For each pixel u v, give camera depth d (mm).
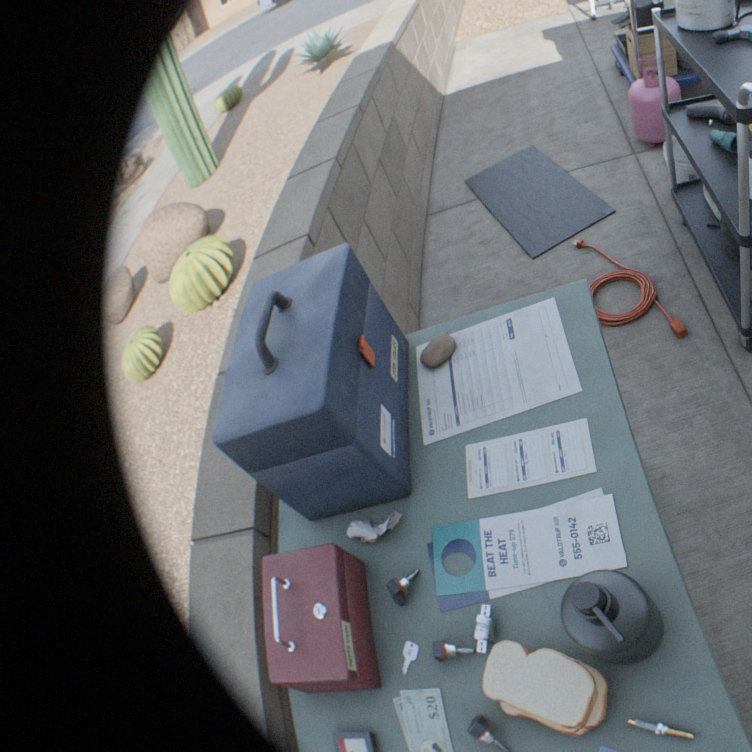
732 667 1161
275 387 540
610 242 2150
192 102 2632
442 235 2230
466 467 752
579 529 694
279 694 477
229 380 544
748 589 1297
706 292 1964
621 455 772
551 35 3799
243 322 616
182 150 2687
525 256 2115
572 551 673
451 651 548
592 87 3085
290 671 436
